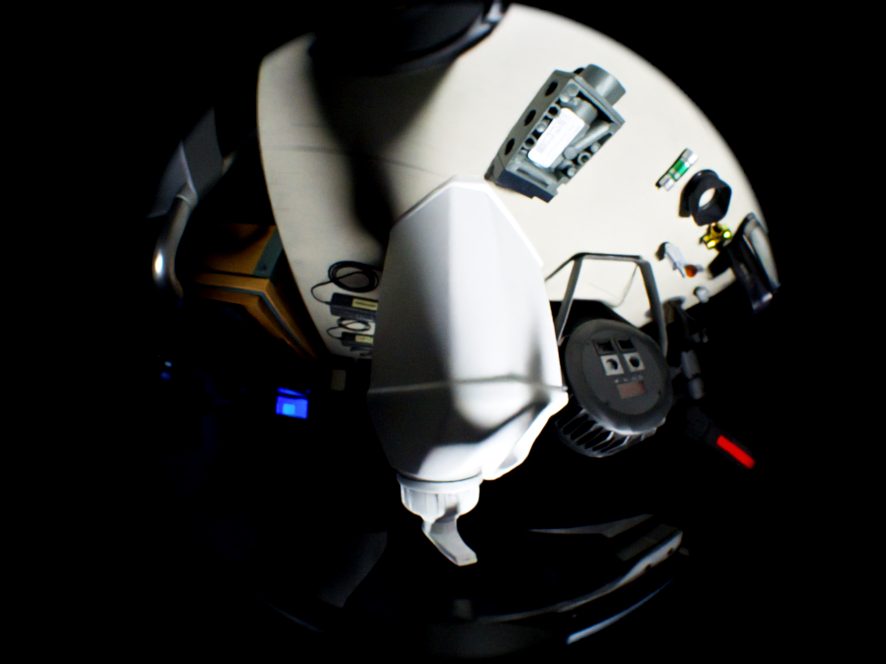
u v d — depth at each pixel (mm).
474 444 85
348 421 2789
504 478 3409
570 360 235
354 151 121
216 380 1487
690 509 580
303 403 2683
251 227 226
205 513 805
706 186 76
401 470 93
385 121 102
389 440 102
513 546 1729
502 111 97
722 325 742
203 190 66
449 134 116
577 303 344
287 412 2528
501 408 83
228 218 750
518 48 50
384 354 125
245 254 212
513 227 168
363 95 80
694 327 266
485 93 85
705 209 108
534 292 160
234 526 978
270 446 2251
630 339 236
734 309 641
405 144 122
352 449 2821
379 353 129
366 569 63
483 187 135
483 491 3309
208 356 1139
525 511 2672
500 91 83
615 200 150
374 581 1056
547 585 855
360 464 2778
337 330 461
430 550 1733
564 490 2206
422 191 164
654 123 66
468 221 121
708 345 848
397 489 2831
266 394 2535
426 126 109
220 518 935
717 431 175
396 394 105
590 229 192
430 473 85
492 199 144
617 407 186
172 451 675
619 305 347
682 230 154
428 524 91
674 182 98
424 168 143
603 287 295
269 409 2482
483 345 94
